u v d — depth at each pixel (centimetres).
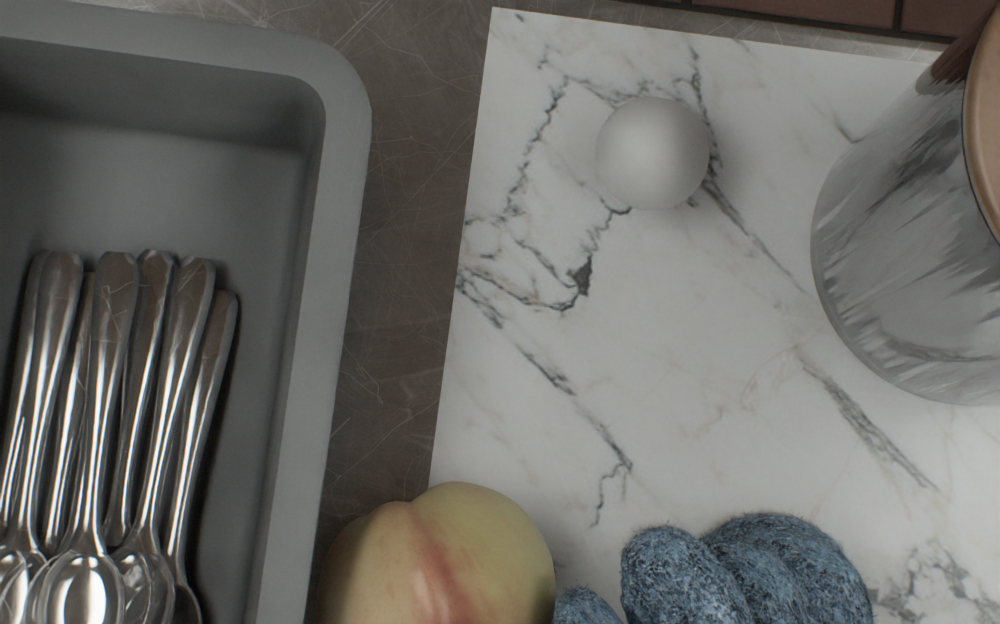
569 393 90.3
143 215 90.0
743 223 91.1
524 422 90.1
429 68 91.4
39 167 90.0
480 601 82.0
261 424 89.3
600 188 91.1
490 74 91.4
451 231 90.8
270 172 90.3
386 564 81.9
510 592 82.7
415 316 90.4
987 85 64.1
